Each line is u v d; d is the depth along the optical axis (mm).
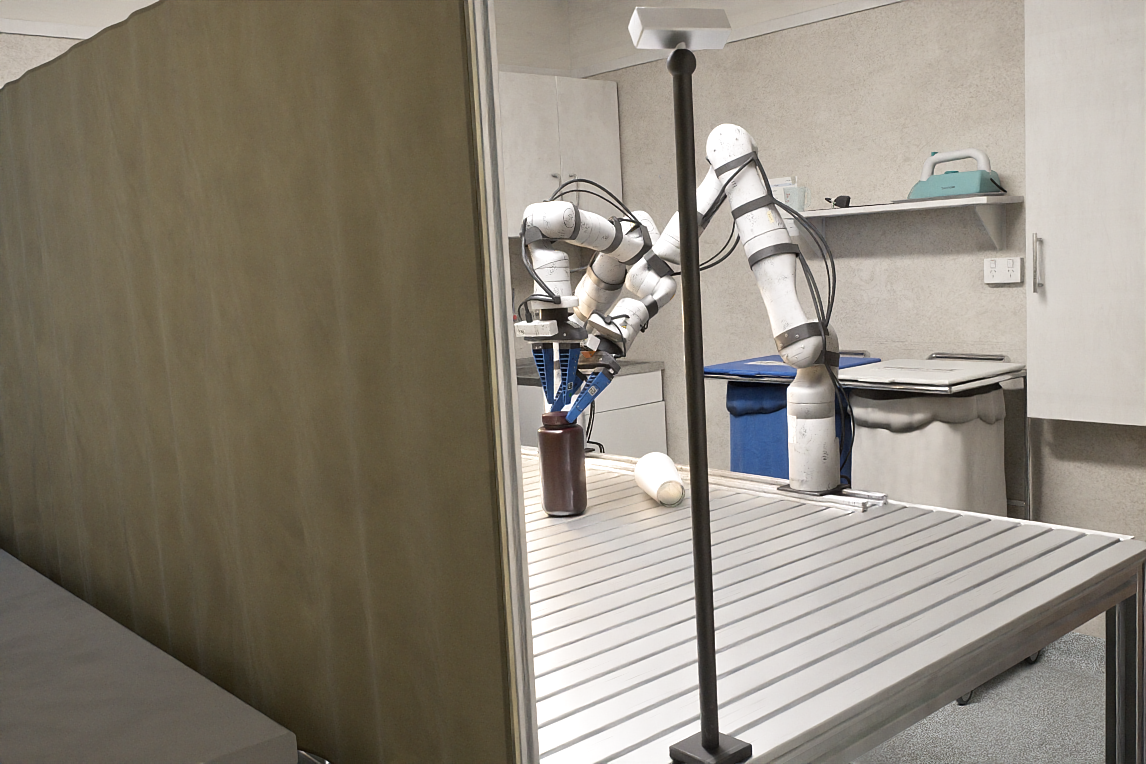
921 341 3581
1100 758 2716
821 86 3758
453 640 895
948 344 3509
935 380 2960
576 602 1601
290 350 1072
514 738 885
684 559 1793
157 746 972
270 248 1082
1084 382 3038
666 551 1847
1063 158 3011
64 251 1548
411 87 855
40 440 1757
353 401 974
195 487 1291
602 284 2454
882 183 3623
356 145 931
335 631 1057
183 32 1166
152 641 1457
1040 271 3096
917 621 1443
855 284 3747
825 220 3809
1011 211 3301
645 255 2239
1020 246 3293
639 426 4365
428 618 931
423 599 935
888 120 3579
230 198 1126
